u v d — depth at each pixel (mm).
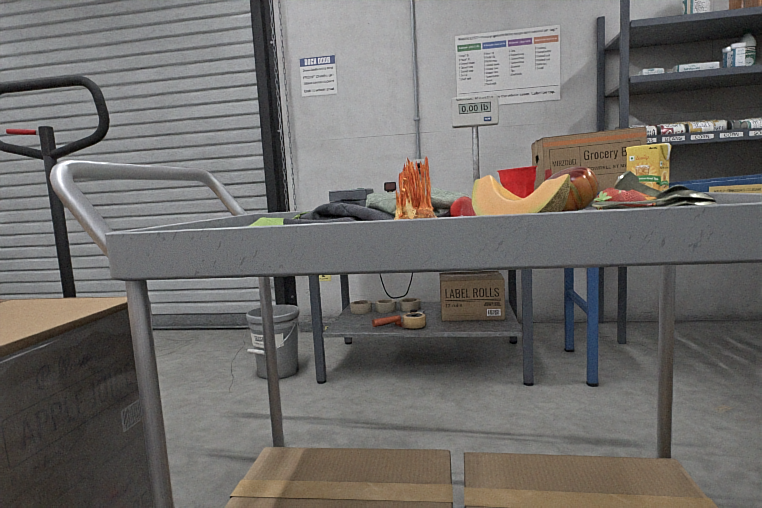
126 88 3233
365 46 3003
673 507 746
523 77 2878
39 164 3417
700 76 2324
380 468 898
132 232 584
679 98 2765
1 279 3600
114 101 3262
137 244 580
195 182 3248
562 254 503
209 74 3135
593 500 773
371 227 531
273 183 3142
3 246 3562
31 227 3498
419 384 2197
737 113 2729
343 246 539
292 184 3074
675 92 2764
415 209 556
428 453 939
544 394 2019
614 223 490
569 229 498
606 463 872
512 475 853
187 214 3300
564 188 522
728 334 2629
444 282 2305
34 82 1363
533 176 831
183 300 3384
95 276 3469
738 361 2250
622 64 2388
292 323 2349
